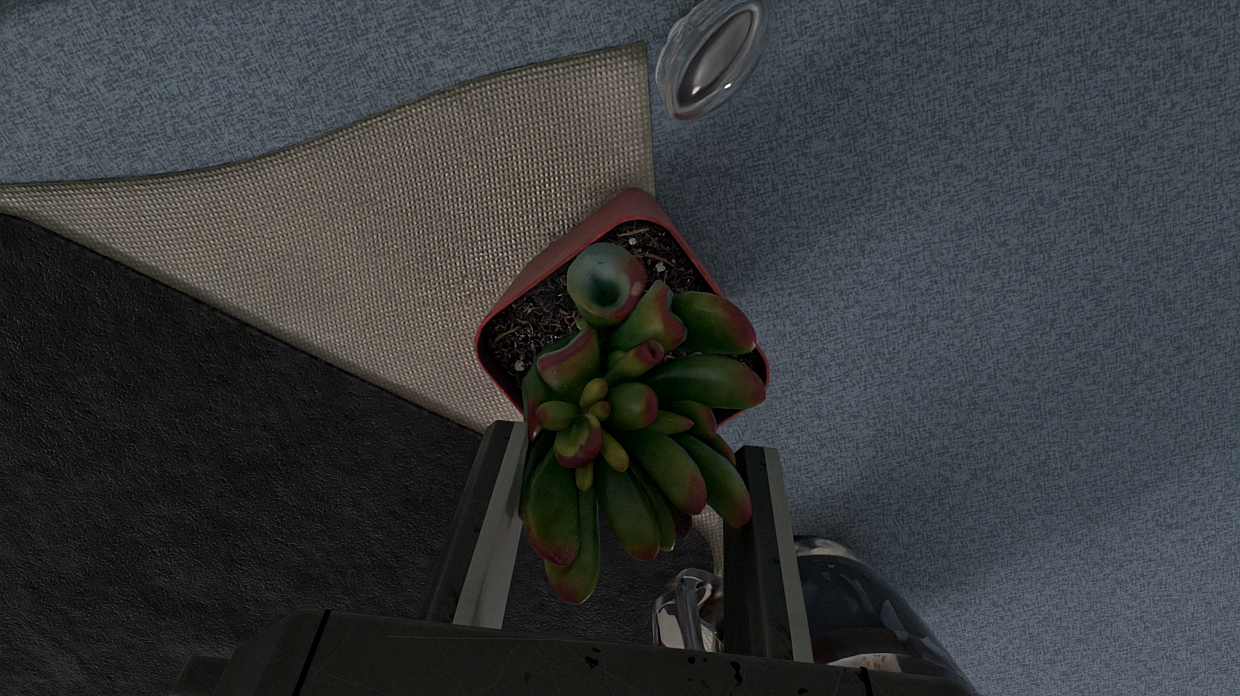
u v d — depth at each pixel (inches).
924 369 10.12
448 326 9.91
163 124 8.98
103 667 12.04
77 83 8.81
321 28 8.57
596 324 6.69
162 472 10.67
